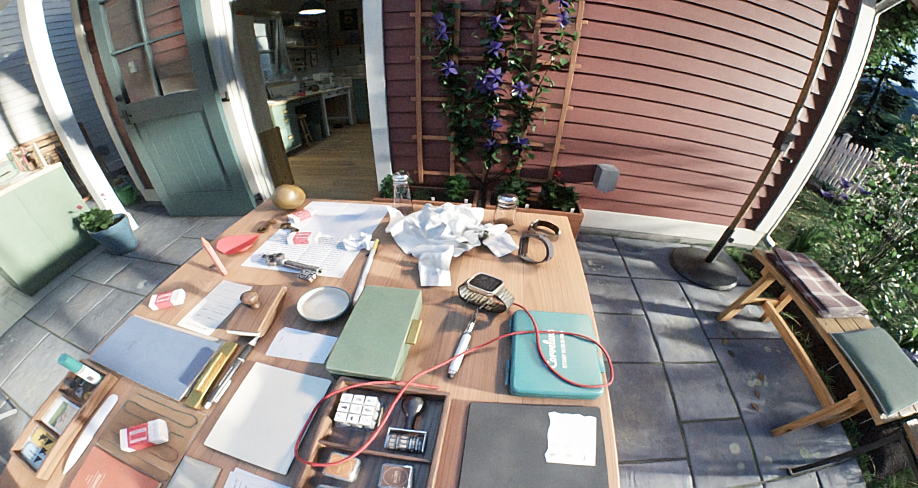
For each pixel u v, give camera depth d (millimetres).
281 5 2865
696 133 1398
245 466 246
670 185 1650
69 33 1600
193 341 373
